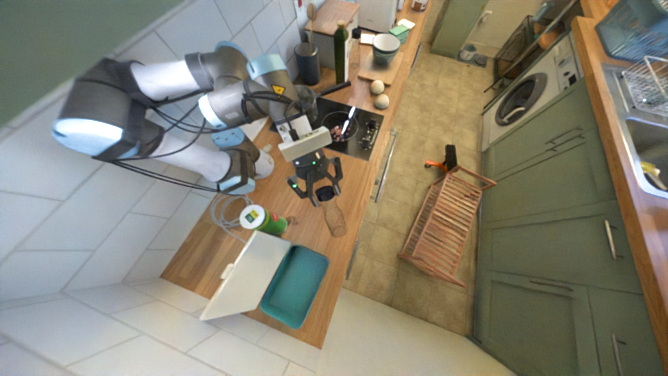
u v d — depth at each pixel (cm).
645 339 55.3
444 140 186.7
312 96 73.6
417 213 155.1
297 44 80.4
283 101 26.5
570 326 73.3
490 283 116.4
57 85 12.3
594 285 69.9
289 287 51.9
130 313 35.5
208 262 54.2
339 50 69.6
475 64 236.5
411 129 191.2
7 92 10.8
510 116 149.5
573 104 102.3
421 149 181.5
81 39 12.6
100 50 13.5
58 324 28.1
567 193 90.4
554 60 128.3
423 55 241.4
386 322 91.0
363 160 69.3
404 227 150.1
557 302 80.0
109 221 38.1
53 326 27.6
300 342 46.7
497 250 120.3
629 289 61.4
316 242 57.3
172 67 28.7
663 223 63.0
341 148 70.9
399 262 139.3
